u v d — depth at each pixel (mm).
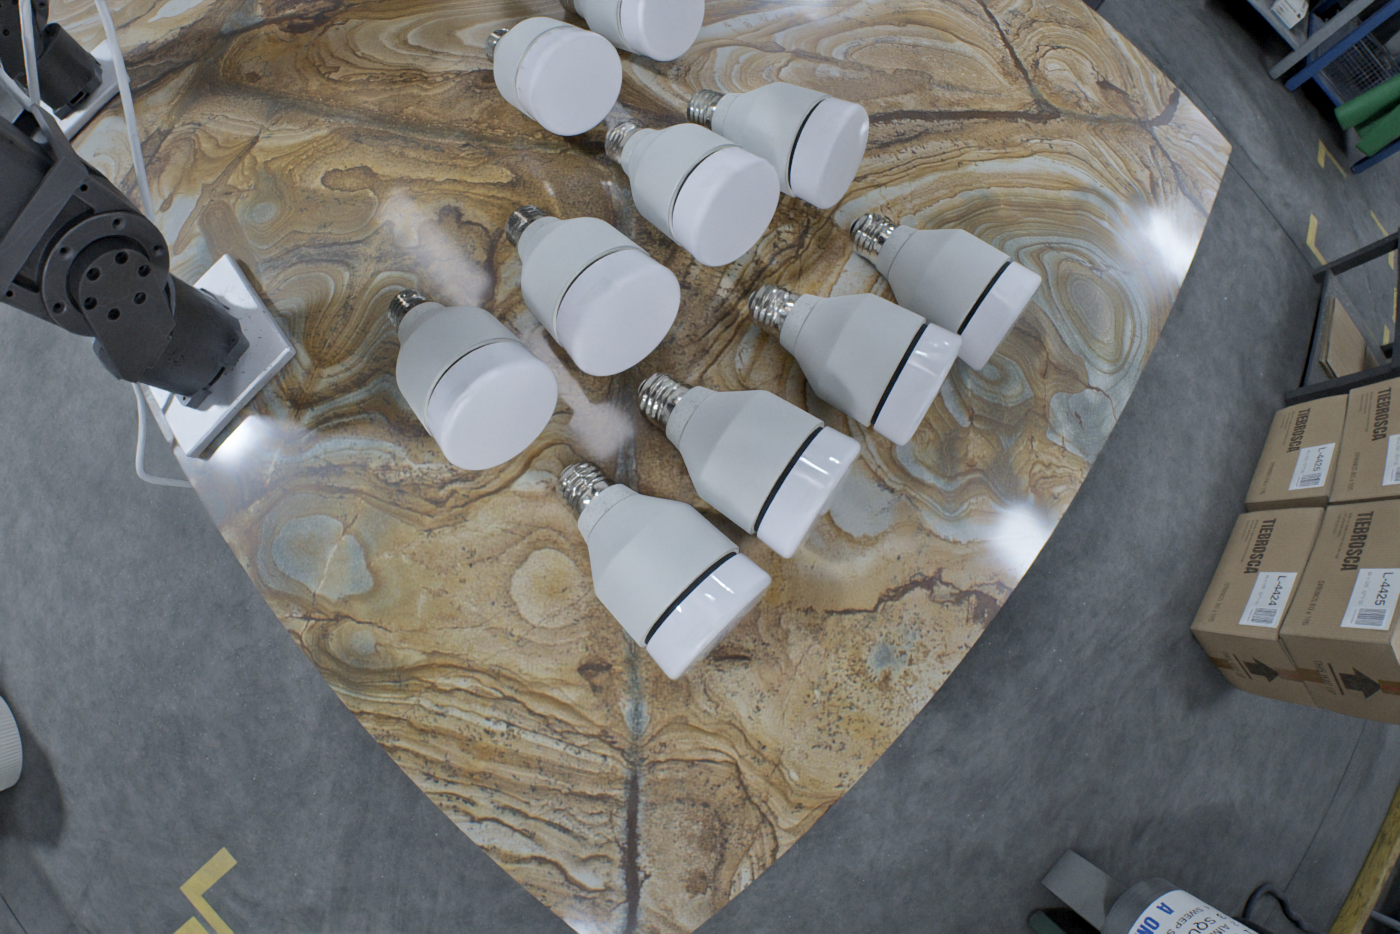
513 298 294
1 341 1028
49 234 143
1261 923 737
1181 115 359
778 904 827
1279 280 1193
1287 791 836
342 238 301
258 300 283
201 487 265
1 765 723
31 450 968
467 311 240
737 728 248
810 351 253
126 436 989
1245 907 755
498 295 294
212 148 316
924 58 348
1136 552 995
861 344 233
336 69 332
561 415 281
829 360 242
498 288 295
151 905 740
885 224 282
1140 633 953
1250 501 1004
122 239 171
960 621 261
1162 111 357
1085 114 347
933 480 278
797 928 814
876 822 868
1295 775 846
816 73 338
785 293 271
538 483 273
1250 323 1147
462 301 293
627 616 211
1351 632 559
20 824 741
